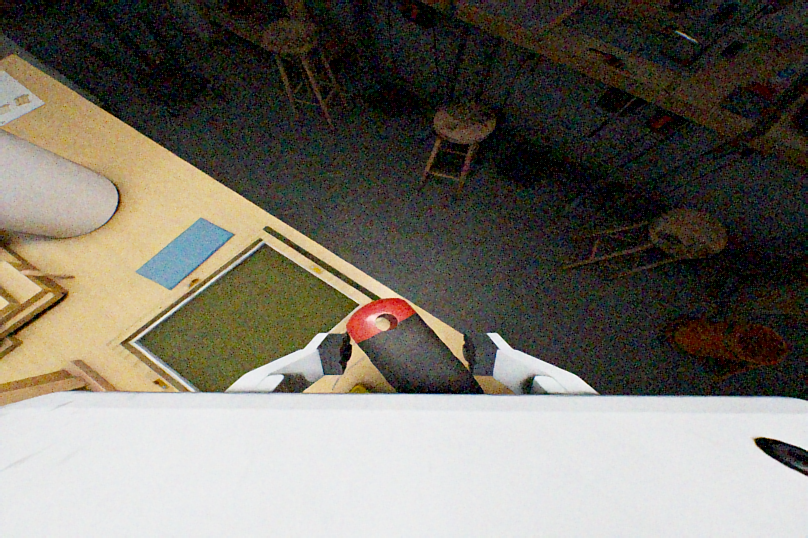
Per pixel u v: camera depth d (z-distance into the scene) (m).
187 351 0.402
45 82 0.542
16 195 0.343
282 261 0.438
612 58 0.709
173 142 1.564
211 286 0.428
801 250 1.229
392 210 1.445
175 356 0.401
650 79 0.712
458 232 1.410
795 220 1.133
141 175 0.485
